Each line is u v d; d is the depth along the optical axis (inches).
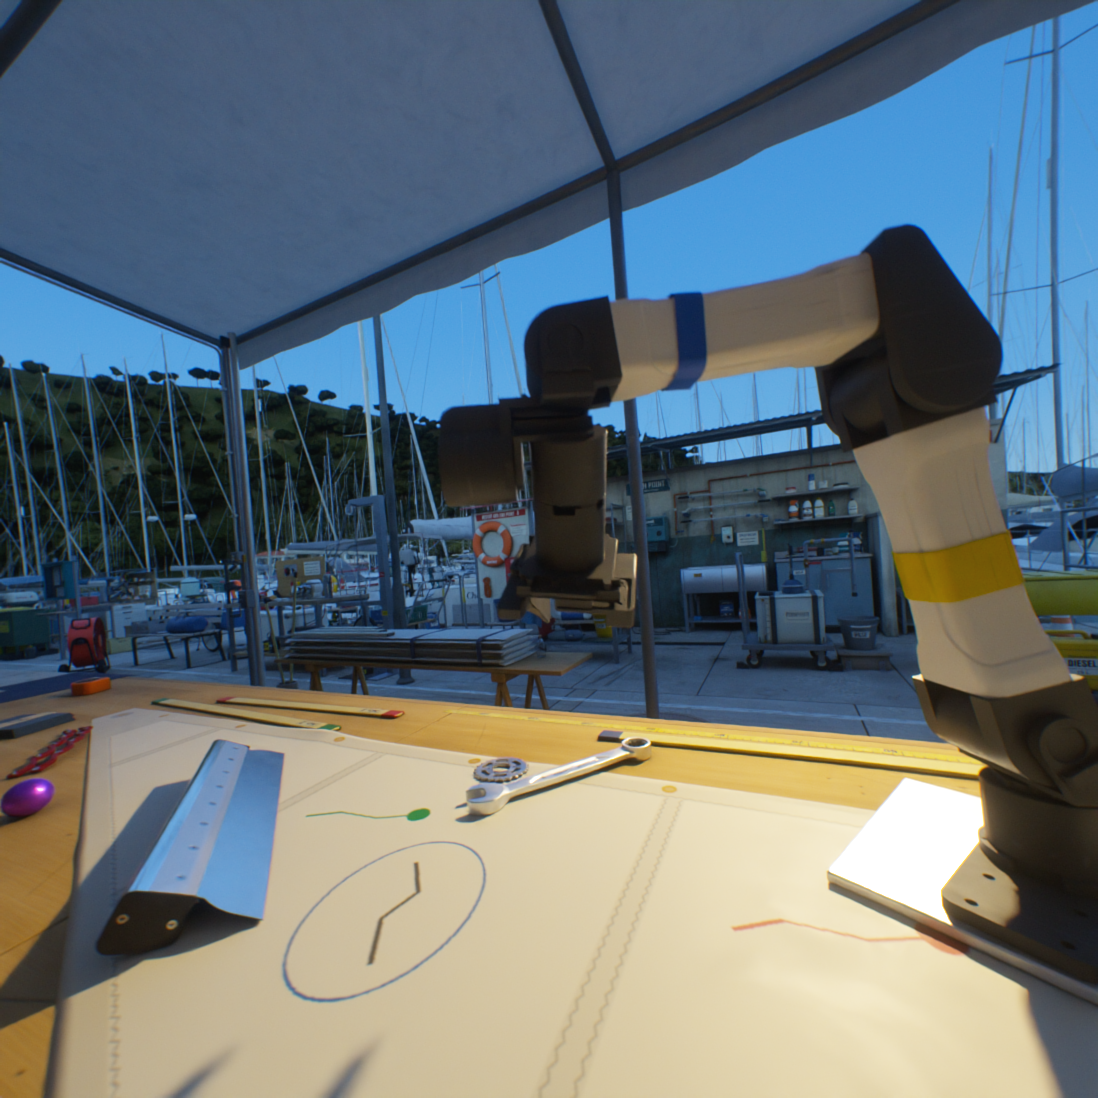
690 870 16.01
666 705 130.85
